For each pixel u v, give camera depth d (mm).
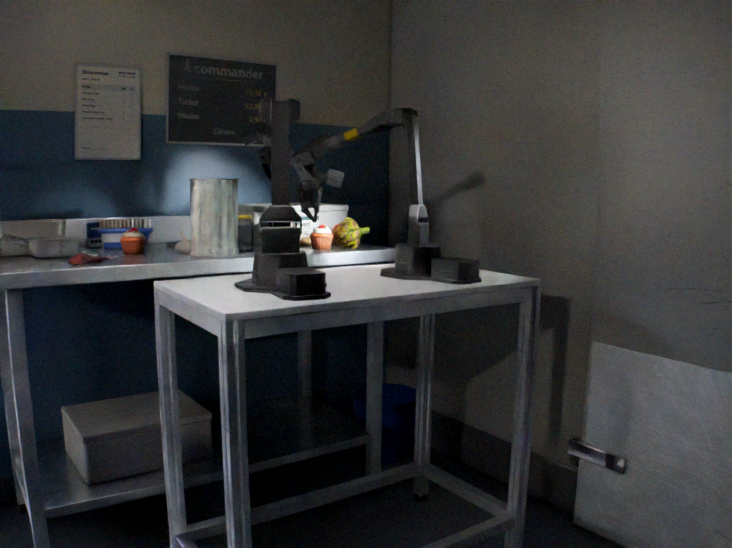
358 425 2266
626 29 1708
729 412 1546
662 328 1698
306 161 1839
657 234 1692
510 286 1660
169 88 2157
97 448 1716
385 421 2446
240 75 2309
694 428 1630
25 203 1927
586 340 2007
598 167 1924
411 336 2727
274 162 1509
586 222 1977
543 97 2072
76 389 2093
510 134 2203
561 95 2013
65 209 2007
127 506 2057
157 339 1596
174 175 2219
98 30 1990
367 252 2025
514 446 1796
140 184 2150
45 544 1553
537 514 2084
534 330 1743
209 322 1281
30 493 1520
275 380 2565
